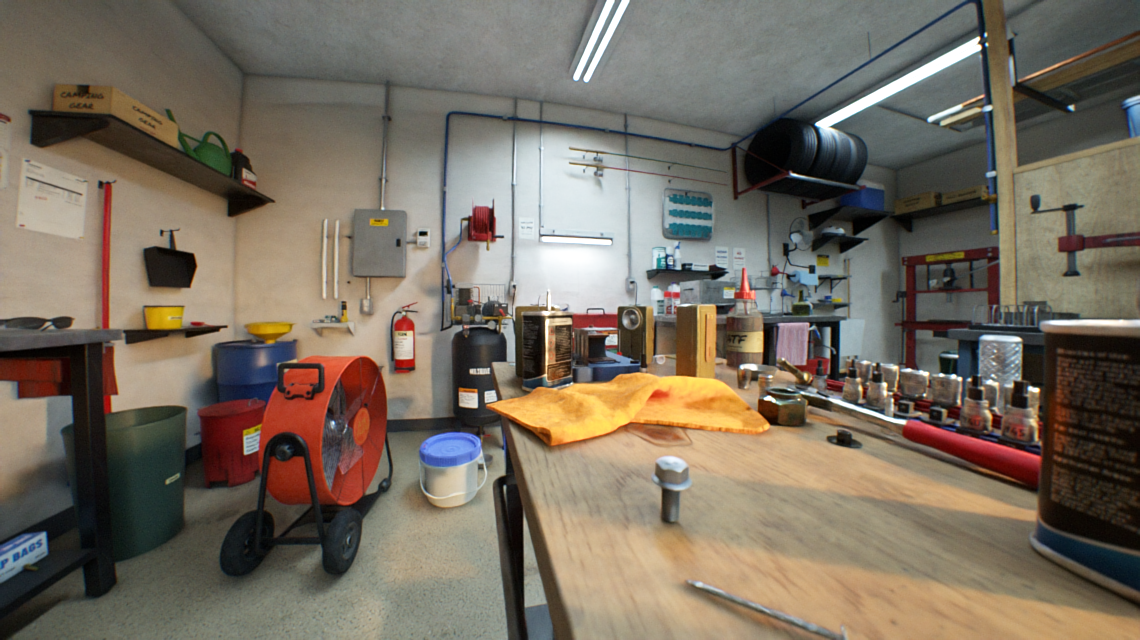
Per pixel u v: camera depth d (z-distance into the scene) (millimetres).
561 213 2670
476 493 1591
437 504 1469
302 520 1250
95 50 1215
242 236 2140
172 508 1144
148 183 1489
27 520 1011
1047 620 93
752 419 294
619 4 1650
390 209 2373
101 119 1083
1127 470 99
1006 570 114
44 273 1084
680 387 335
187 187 1723
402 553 1156
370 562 1102
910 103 2401
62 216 1136
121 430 1009
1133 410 99
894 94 2206
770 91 2386
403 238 2301
